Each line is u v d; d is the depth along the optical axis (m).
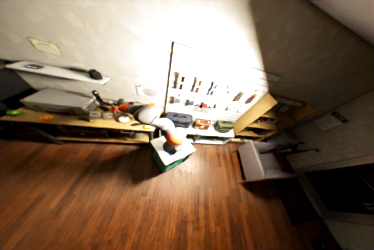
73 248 1.030
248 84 1.455
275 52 1.150
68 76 1.059
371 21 0.759
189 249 1.243
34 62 1.055
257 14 0.884
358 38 1.097
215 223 1.473
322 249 1.604
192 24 0.906
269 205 1.854
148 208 1.377
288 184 2.264
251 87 1.503
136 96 1.510
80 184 1.343
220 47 1.069
